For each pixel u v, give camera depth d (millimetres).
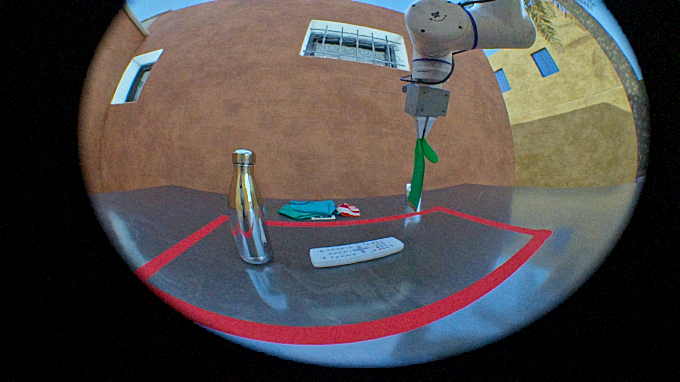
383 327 57
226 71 776
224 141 712
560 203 263
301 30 994
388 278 171
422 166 401
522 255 134
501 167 1334
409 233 358
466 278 133
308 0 1092
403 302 105
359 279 171
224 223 305
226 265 136
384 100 1055
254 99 811
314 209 515
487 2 146
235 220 182
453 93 1290
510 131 1527
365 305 104
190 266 85
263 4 944
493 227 294
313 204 602
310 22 1036
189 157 614
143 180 416
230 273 118
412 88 387
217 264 127
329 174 855
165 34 567
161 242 93
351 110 972
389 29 1259
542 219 230
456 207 532
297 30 984
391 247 262
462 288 111
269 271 160
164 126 569
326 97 943
